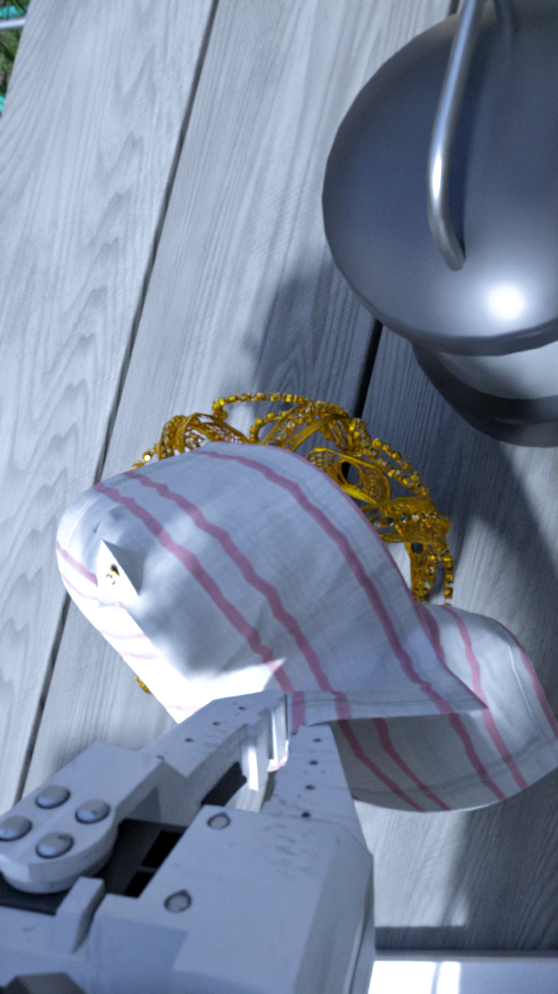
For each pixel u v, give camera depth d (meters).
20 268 0.468
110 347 0.436
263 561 0.223
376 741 0.259
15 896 0.142
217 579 0.219
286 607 0.228
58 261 0.458
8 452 0.454
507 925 0.322
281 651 0.240
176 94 0.440
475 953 0.320
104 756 0.168
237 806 0.373
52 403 0.446
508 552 0.340
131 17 0.460
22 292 0.465
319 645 0.246
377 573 0.237
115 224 0.445
